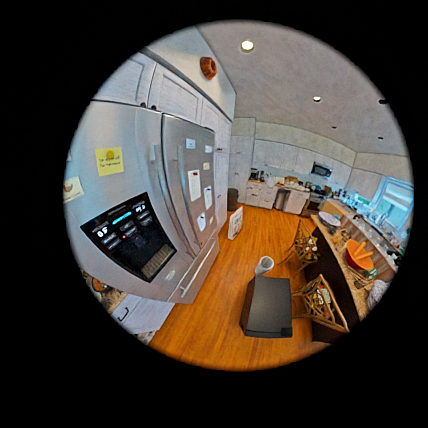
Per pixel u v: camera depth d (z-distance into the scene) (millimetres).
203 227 705
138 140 149
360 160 1122
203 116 583
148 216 239
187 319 340
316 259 679
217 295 701
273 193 2460
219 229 1667
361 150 966
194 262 595
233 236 1613
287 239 1661
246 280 930
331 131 1142
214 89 501
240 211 1641
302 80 378
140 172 190
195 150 442
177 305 452
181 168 319
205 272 828
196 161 478
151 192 247
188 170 433
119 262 95
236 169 2493
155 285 210
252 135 1975
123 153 117
